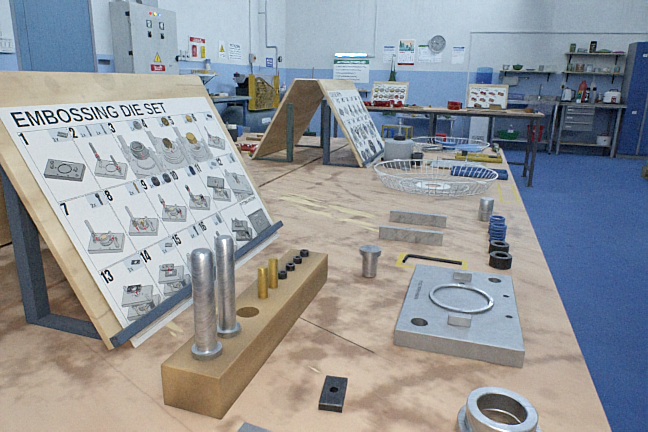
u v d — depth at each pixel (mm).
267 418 416
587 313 2320
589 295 2522
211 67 6653
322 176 1467
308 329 567
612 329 2170
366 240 889
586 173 6099
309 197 1202
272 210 1075
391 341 545
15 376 462
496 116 5133
